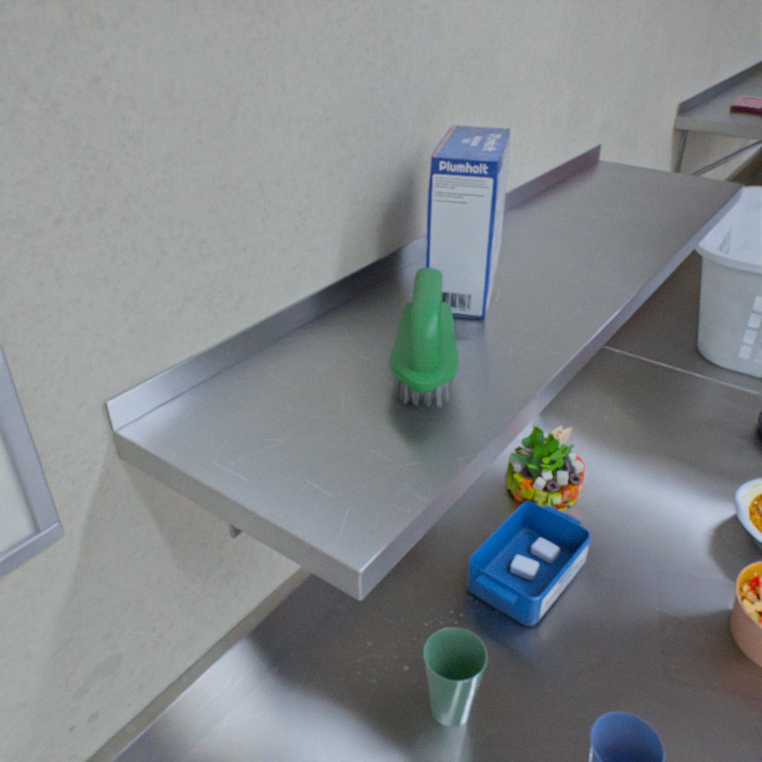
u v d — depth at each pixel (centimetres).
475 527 112.4
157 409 62.3
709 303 149.8
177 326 62.1
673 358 158.2
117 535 64.2
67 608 62.0
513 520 107.2
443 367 61.4
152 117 53.3
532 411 65.0
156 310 59.6
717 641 93.9
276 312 72.0
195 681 77.8
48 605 60.1
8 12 42.7
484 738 82.5
